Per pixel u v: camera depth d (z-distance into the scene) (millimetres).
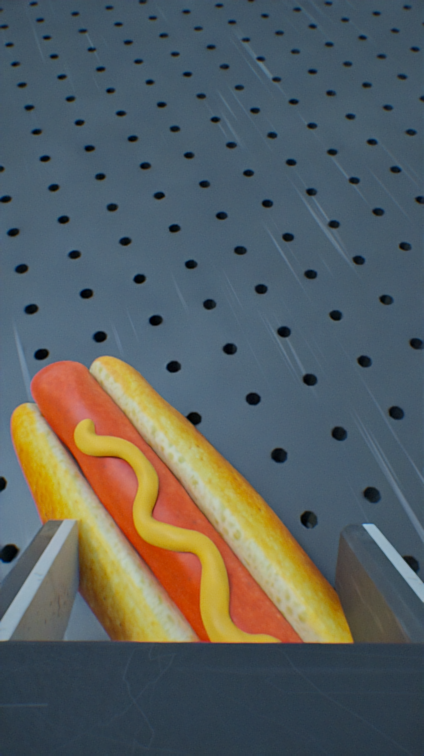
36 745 53
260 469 186
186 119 296
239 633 115
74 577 130
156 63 326
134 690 61
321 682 63
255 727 56
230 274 234
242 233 248
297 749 54
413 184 266
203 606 119
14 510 179
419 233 247
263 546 130
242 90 310
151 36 344
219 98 306
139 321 221
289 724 57
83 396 147
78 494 137
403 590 102
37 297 228
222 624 116
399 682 63
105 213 255
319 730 56
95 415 144
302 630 122
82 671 63
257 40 340
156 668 64
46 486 143
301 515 180
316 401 200
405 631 92
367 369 208
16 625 86
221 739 55
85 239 246
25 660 64
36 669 63
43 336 217
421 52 332
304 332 217
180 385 204
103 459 138
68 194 263
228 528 133
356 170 272
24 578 101
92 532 132
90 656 65
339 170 272
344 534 130
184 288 230
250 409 199
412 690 62
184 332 218
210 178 269
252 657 66
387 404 199
